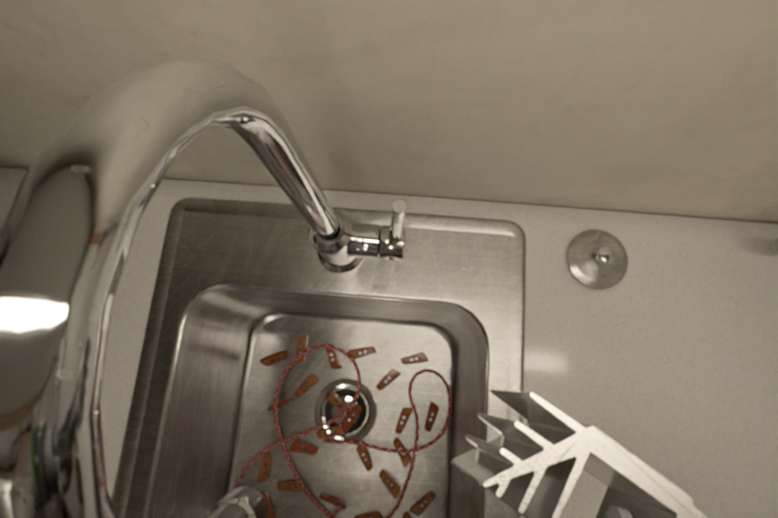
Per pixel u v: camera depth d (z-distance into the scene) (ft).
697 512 0.481
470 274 1.438
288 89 0.928
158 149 0.329
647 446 1.320
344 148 1.193
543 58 0.765
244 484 1.816
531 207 1.497
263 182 1.508
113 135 0.299
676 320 1.406
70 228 0.265
